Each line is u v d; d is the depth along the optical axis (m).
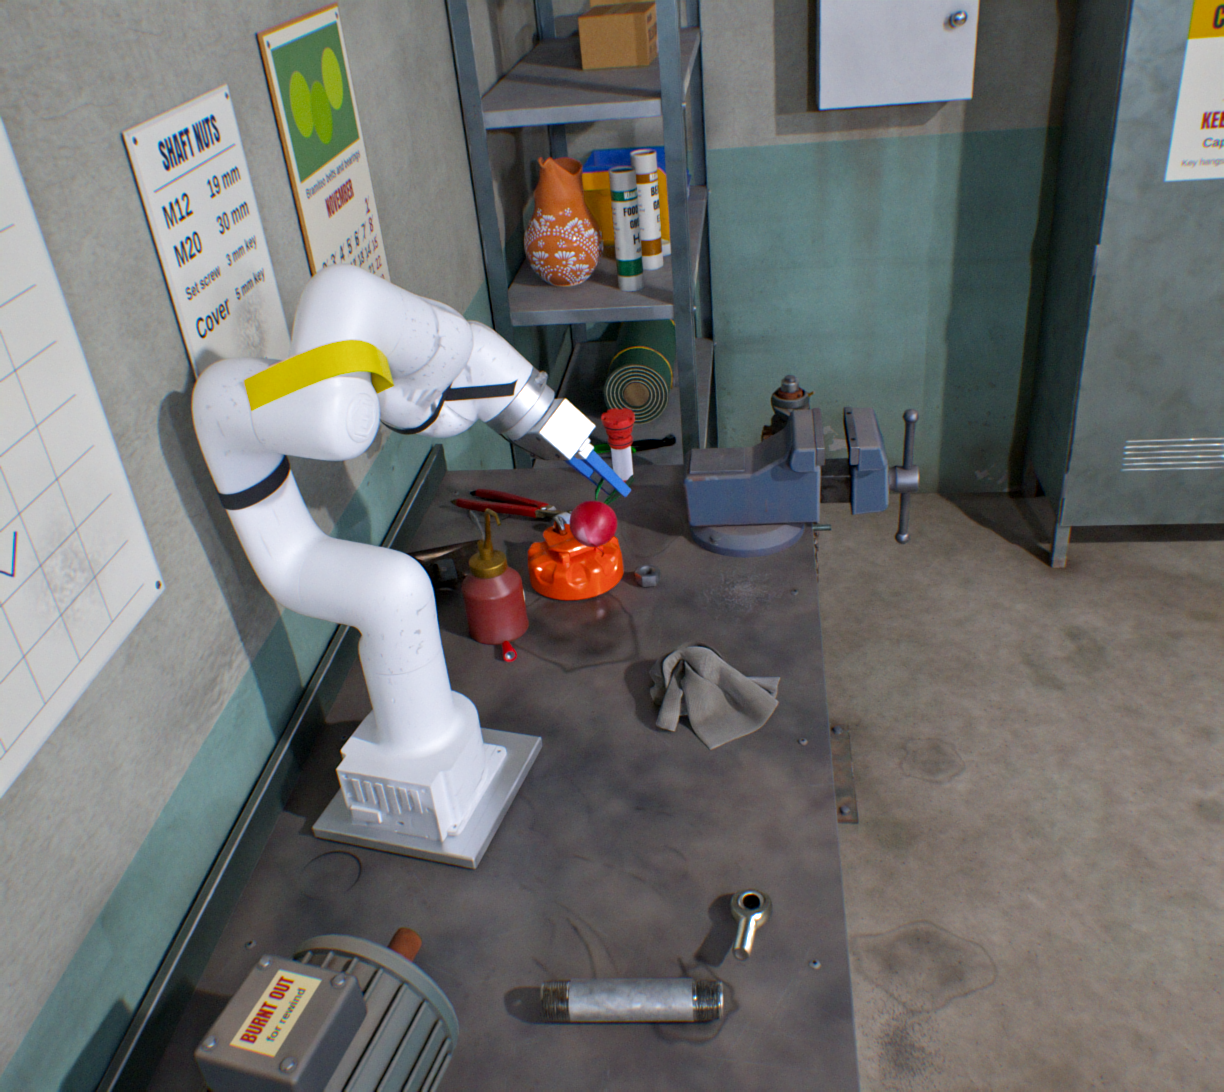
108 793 0.929
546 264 2.299
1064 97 2.818
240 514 1.038
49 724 0.841
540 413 1.163
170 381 1.037
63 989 0.866
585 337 3.217
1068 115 2.792
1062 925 2.069
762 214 3.052
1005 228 3.000
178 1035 0.985
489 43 2.292
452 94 2.009
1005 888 2.152
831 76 2.712
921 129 2.895
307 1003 0.766
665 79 1.988
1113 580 2.967
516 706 1.327
